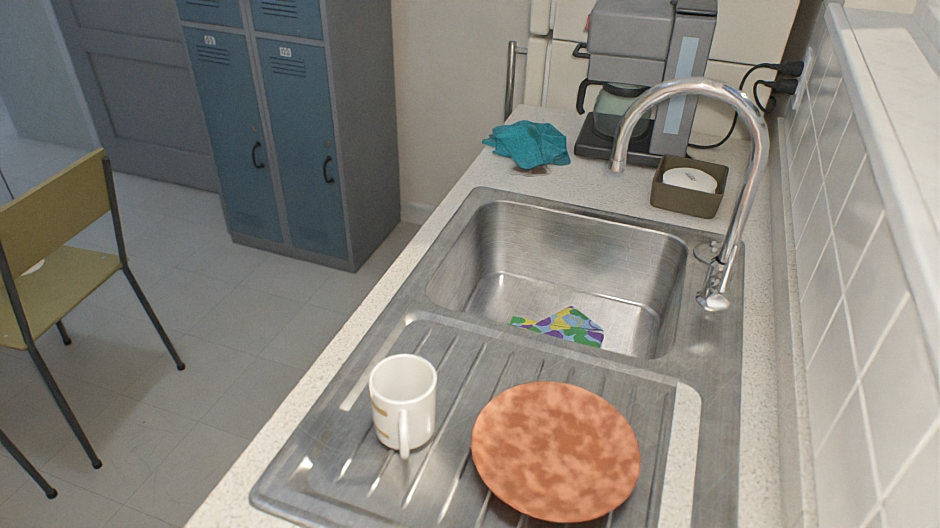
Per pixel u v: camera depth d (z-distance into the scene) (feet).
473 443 2.543
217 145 7.917
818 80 3.836
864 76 2.794
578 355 3.041
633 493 2.456
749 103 2.736
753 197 2.962
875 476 1.759
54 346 7.197
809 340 2.708
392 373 2.638
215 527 2.292
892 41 3.221
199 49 7.165
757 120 2.755
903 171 2.071
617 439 2.604
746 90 4.908
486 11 7.326
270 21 6.643
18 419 6.358
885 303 1.975
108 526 5.459
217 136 7.831
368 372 2.923
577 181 4.426
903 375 1.729
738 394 2.845
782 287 3.266
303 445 2.579
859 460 1.887
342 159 7.359
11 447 5.233
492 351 3.069
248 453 2.551
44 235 4.955
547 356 3.050
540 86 5.481
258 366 7.014
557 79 5.387
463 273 4.018
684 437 2.662
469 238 4.012
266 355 7.153
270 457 2.538
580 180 4.439
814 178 3.329
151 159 10.027
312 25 6.495
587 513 2.310
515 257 4.381
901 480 1.599
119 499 5.668
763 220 4.064
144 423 6.352
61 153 10.978
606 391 2.877
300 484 2.438
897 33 3.337
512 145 4.679
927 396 1.568
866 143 2.395
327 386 2.834
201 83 7.445
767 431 2.697
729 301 3.091
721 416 2.747
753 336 3.176
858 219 2.438
